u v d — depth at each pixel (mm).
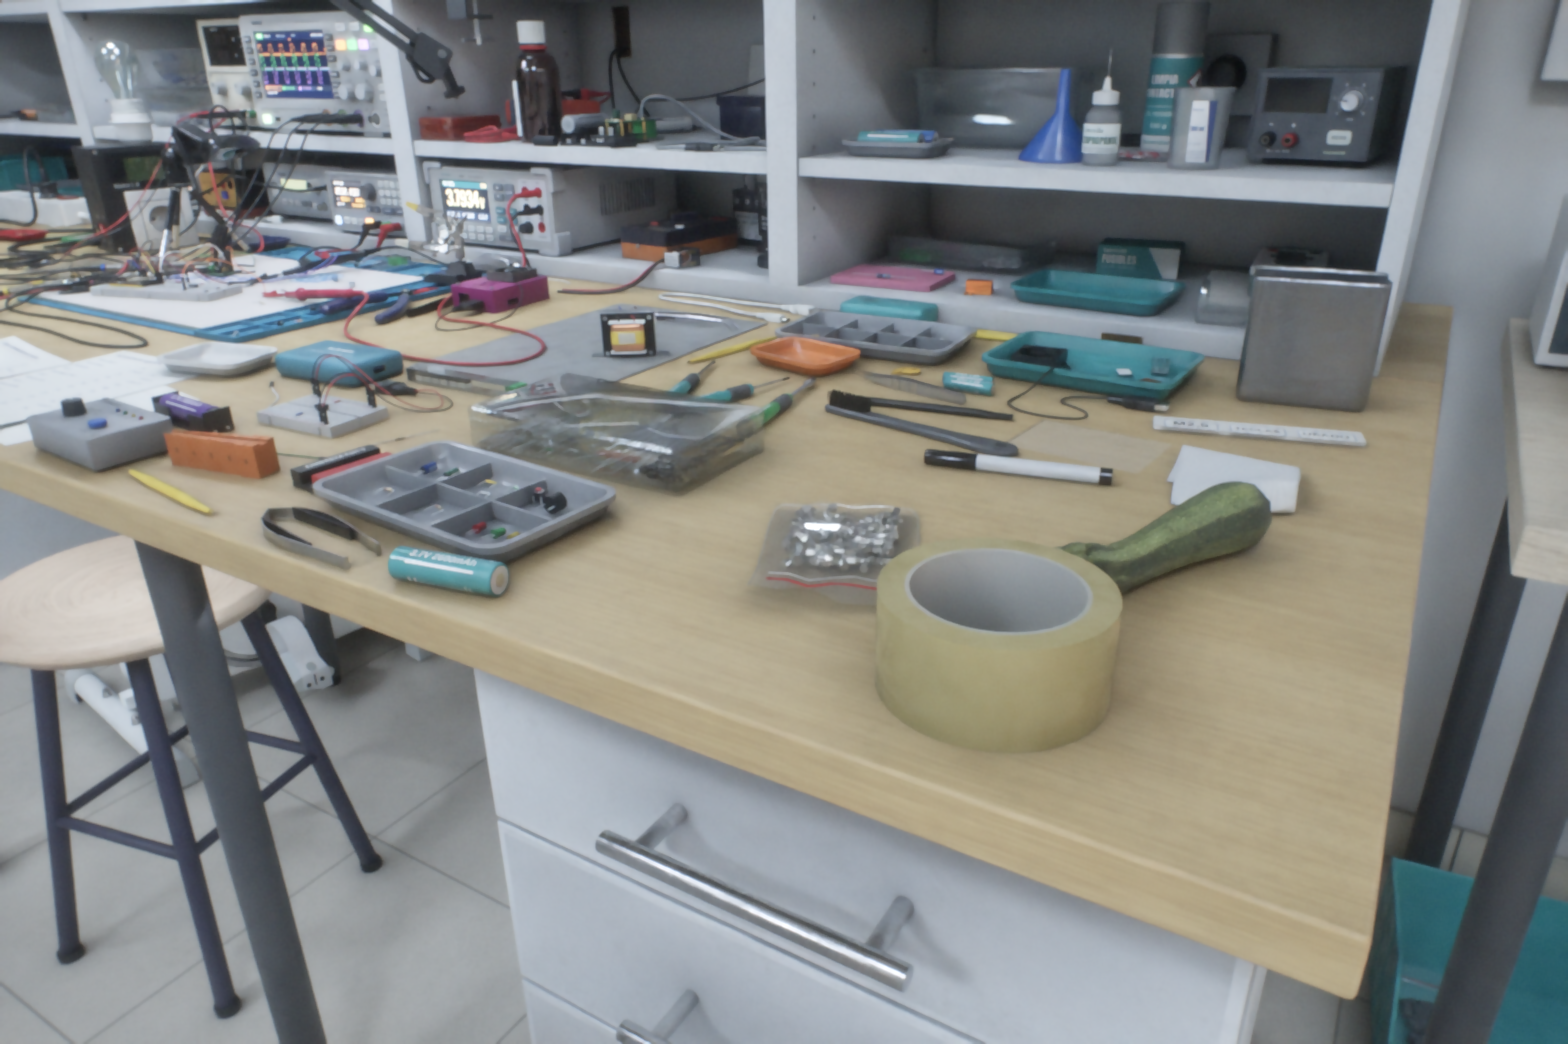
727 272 1252
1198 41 1069
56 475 723
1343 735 435
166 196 1559
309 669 1732
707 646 505
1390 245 866
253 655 1795
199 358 988
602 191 1407
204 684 852
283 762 1649
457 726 1733
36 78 2218
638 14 1559
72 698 1807
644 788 553
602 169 1399
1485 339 1172
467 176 1394
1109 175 963
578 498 662
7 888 1404
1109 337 981
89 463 722
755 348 960
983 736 424
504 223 1386
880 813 427
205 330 1085
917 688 432
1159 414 819
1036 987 459
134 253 1550
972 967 475
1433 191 1149
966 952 473
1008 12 1289
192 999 1235
